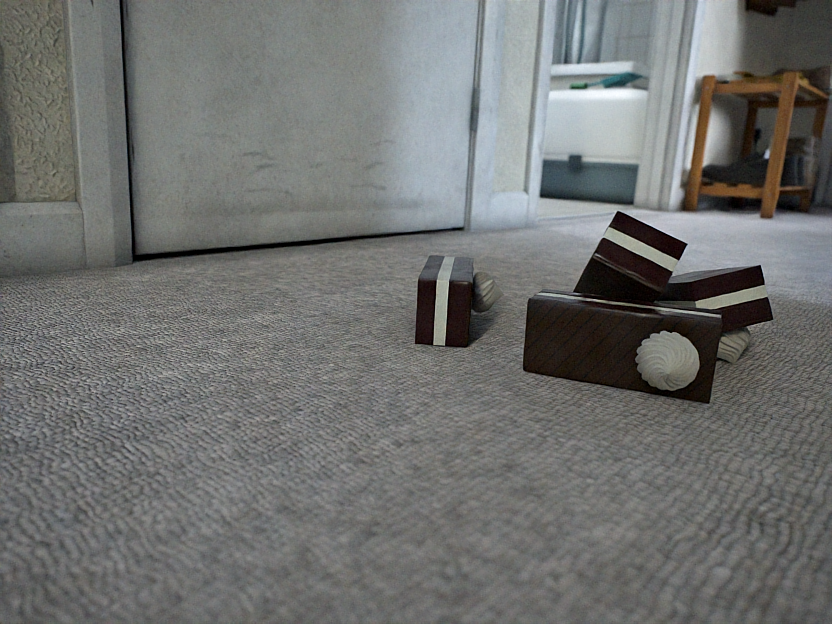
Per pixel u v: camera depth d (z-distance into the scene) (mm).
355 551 241
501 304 661
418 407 381
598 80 2781
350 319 572
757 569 242
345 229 1046
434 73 1140
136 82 750
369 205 1078
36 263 689
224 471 295
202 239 853
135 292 633
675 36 2024
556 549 248
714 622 213
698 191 2178
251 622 202
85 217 717
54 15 672
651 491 296
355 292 683
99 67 699
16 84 658
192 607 208
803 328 623
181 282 689
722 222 1825
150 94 765
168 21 765
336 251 953
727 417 389
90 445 313
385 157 1086
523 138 1397
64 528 246
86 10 679
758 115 2771
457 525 261
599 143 2375
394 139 1094
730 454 339
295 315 576
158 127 779
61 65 686
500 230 1340
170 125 790
